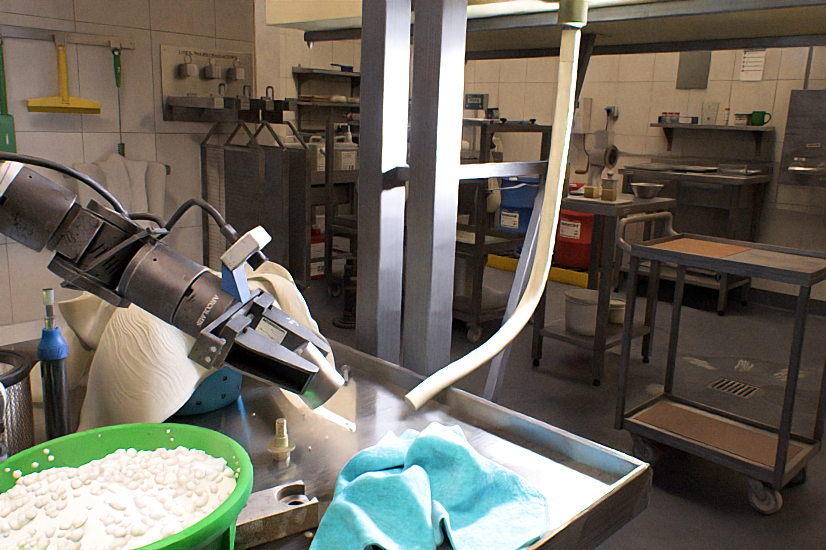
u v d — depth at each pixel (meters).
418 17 1.052
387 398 1.041
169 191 3.053
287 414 0.980
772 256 2.500
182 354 0.895
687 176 4.779
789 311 4.923
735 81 4.999
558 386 3.411
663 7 1.024
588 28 1.360
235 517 0.477
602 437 2.890
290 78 7.055
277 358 0.597
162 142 2.996
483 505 0.754
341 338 3.998
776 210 4.912
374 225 1.175
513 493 0.773
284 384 0.611
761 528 2.302
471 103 6.371
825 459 2.794
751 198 4.885
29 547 0.451
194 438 0.576
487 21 1.240
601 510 0.745
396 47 1.127
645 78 5.445
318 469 0.837
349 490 0.740
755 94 4.920
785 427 2.246
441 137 1.063
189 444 0.578
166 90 2.967
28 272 2.710
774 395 3.419
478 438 0.925
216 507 0.501
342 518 0.703
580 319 3.529
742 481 2.593
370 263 1.193
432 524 0.719
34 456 0.539
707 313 4.815
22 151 2.628
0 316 2.667
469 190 6.786
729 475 2.631
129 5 2.813
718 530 2.278
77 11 2.684
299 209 3.055
